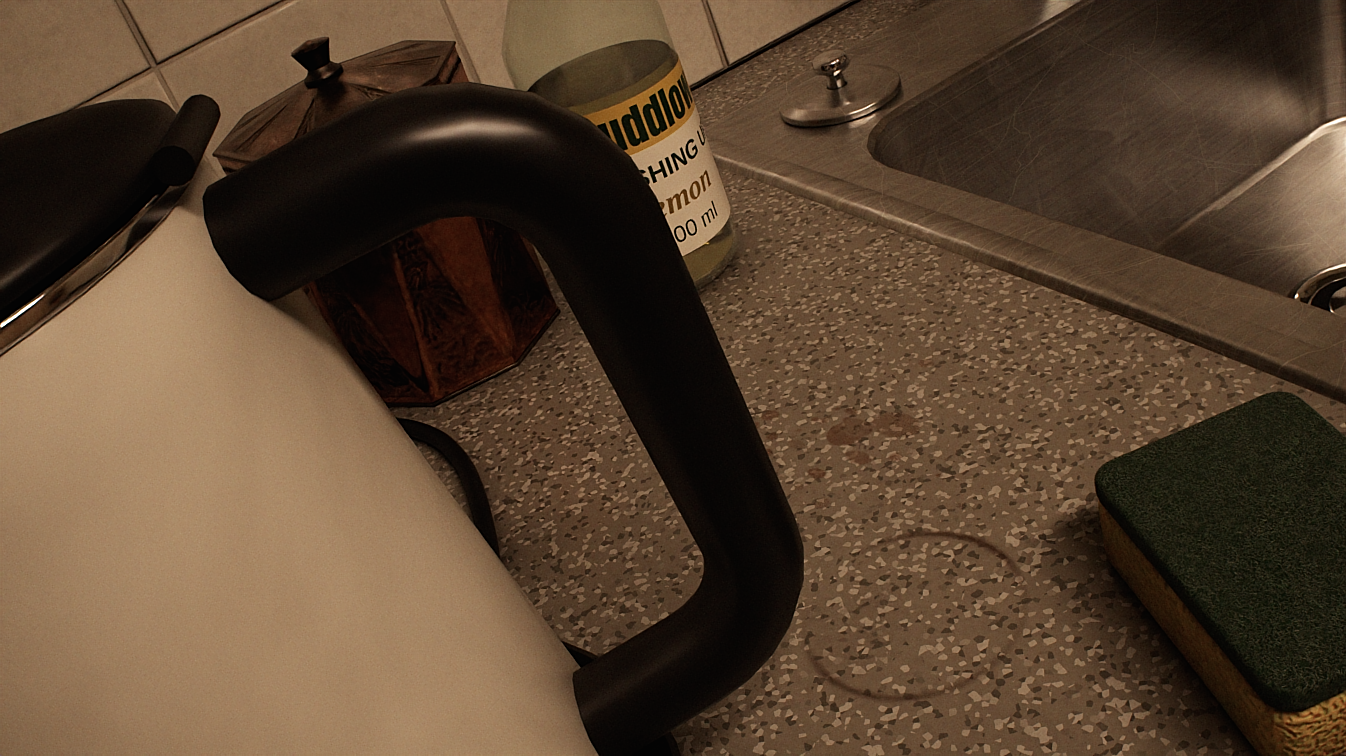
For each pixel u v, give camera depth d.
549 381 0.533
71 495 0.182
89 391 0.183
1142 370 0.412
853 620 0.365
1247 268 0.718
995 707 0.322
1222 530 0.302
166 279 0.196
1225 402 0.386
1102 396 0.408
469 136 0.207
